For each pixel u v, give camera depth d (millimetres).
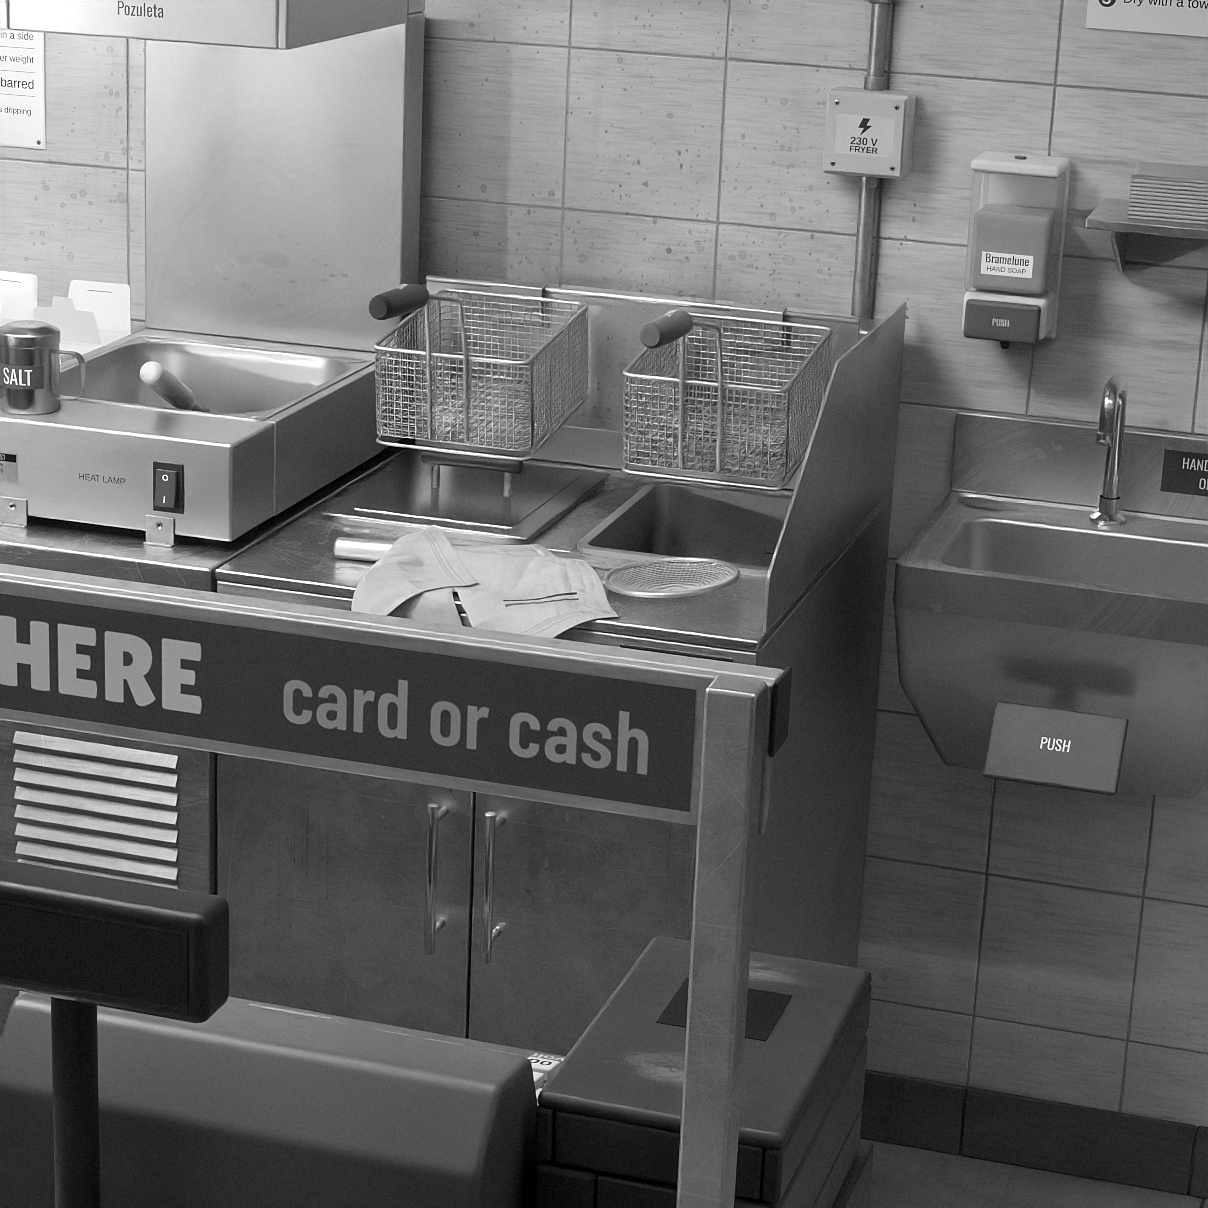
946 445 3464
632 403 3197
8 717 1174
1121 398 3313
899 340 3393
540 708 1100
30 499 3128
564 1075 1425
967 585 3128
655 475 3170
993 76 3324
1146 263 3333
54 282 3765
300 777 3054
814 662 3140
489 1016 3065
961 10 3314
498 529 3178
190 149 3507
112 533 3128
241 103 3470
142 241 3710
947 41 3329
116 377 3467
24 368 3108
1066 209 3333
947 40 3329
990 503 3419
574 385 3352
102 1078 1413
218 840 3107
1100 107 3297
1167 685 3114
